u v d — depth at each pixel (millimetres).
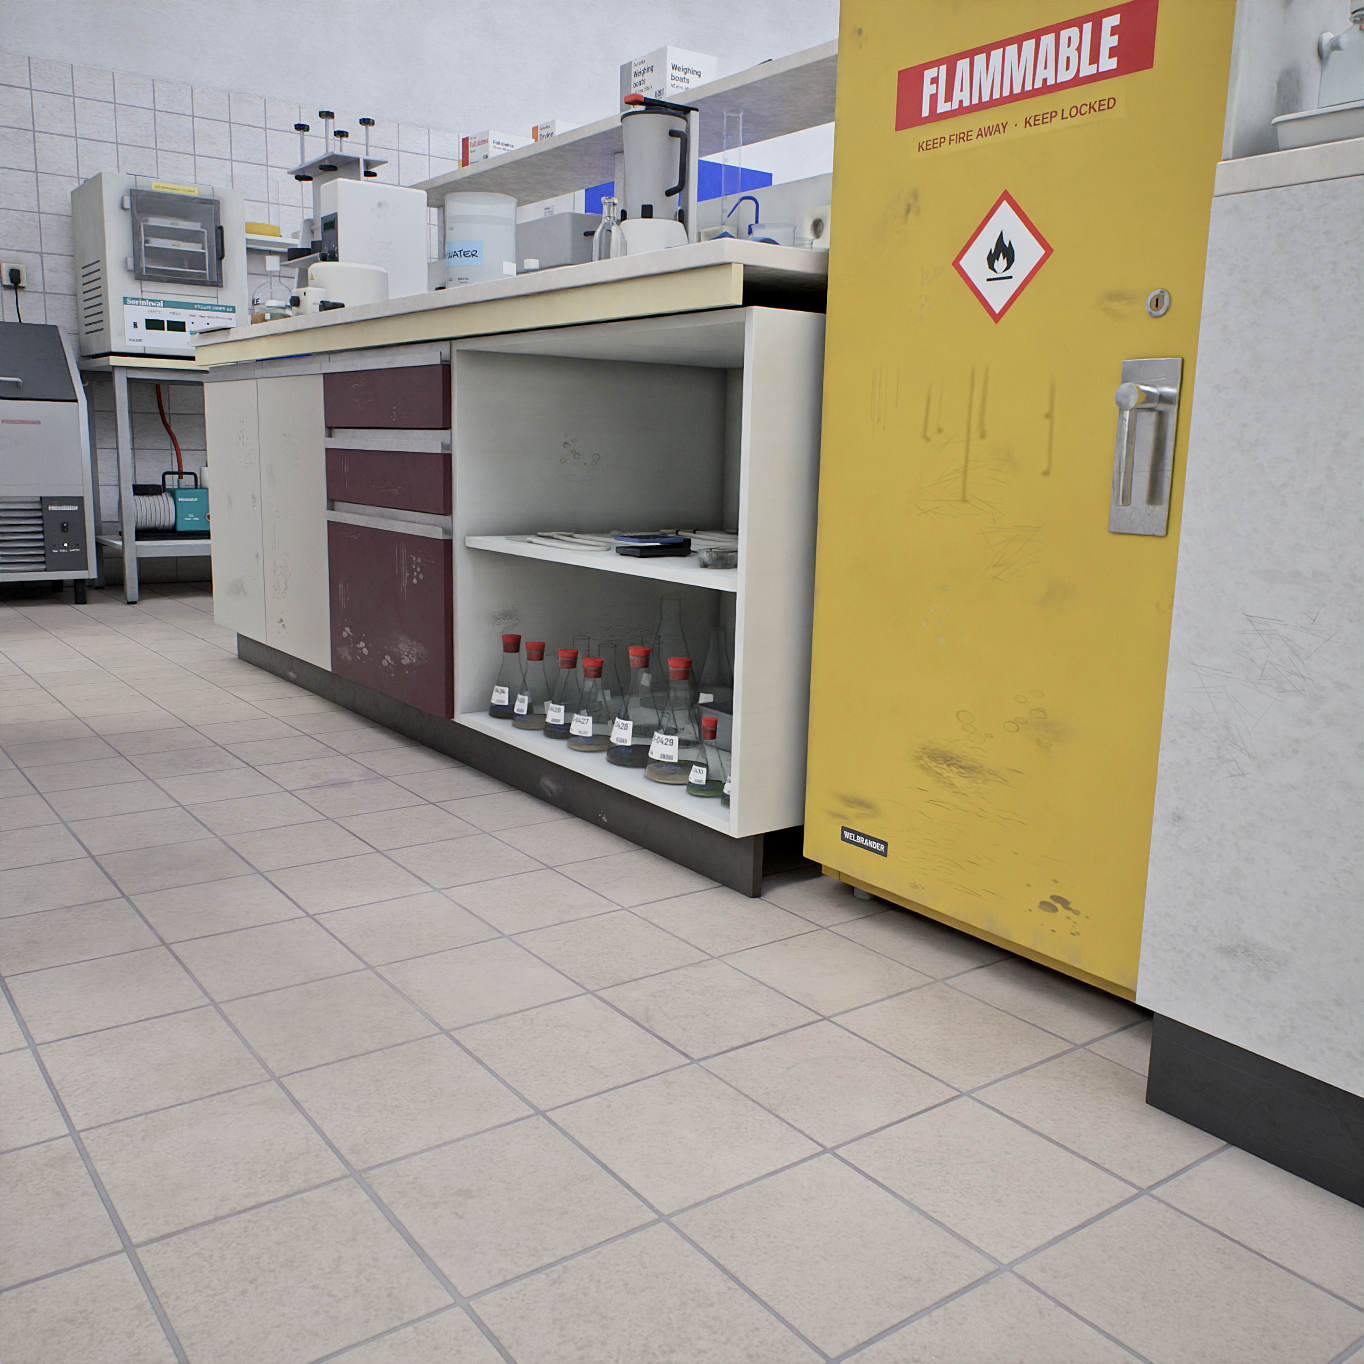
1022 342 1439
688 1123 1223
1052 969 1610
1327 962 1116
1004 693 1505
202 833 2069
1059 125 1373
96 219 4611
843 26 1617
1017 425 1455
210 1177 1114
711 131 2811
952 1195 1116
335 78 5550
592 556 2051
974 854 1565
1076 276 1374
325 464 2854
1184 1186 1138
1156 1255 1039
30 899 1760
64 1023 1396
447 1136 1190
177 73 5176
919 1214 1086
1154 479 1316
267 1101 1243
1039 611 1453
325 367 2789
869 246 1615
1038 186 1403
